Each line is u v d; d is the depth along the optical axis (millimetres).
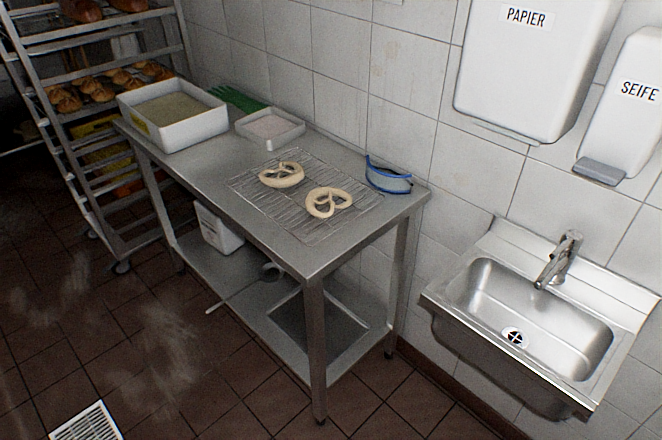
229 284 1857
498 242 1135
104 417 1639
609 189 896
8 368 1801
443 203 1257
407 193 1255
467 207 1197
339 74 1325
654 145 736
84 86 1825
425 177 1261
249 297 1801
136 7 1716
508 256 1095
